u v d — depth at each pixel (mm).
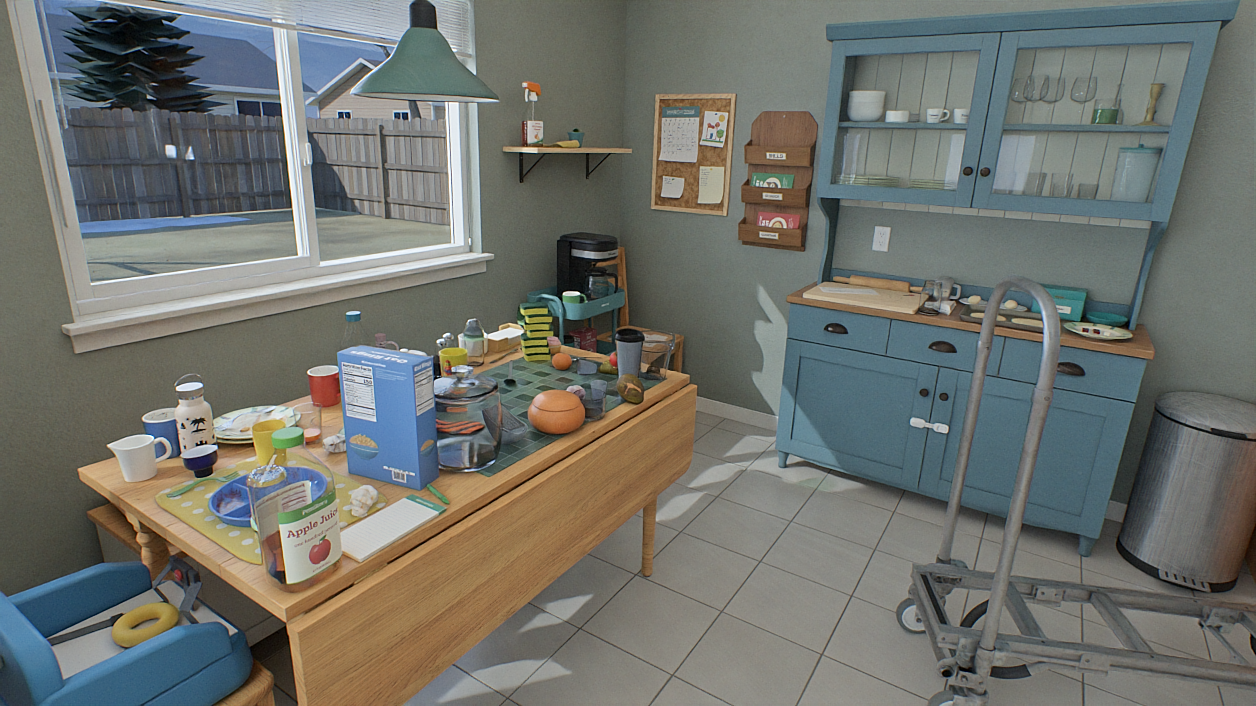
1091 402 2414
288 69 2196
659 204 3686
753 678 1937
